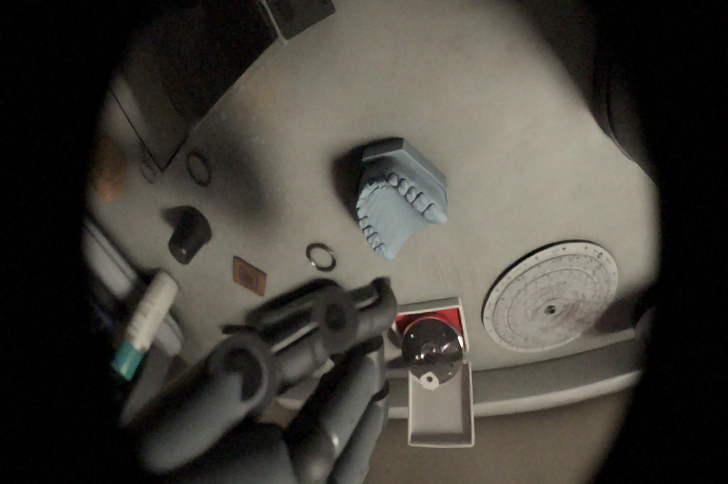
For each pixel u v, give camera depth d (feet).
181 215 0.837
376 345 0.351
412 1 0.405
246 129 0.618
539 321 0.814
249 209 0.783
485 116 0.497
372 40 0.458
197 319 1.432
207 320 1.394
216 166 0.705
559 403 0.928
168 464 0.164
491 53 0.426
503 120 0.493
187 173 0.743
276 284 0.994
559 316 0.782
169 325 1.391
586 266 0.637
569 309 0.753
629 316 0.735
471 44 0.426
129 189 0.855
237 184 0.731
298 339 0.267
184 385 0.206
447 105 0.503
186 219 0.800
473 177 0.583
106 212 1.007
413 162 0.546
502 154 0.535
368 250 0.787
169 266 1.132
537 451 0.906
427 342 0.897
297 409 1.568
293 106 0.564
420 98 0.506
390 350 1.121
